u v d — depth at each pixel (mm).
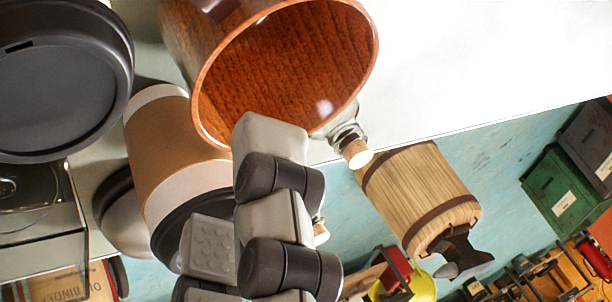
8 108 153
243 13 198
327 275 108
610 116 3396
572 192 3748
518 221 5315
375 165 2500
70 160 333
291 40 285
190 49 216
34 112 160
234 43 294
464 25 451
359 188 2869
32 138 167
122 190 359
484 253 2410
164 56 309
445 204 2320
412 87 486
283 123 145
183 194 263
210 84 264
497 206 4479
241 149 137
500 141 3373
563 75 638
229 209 262
